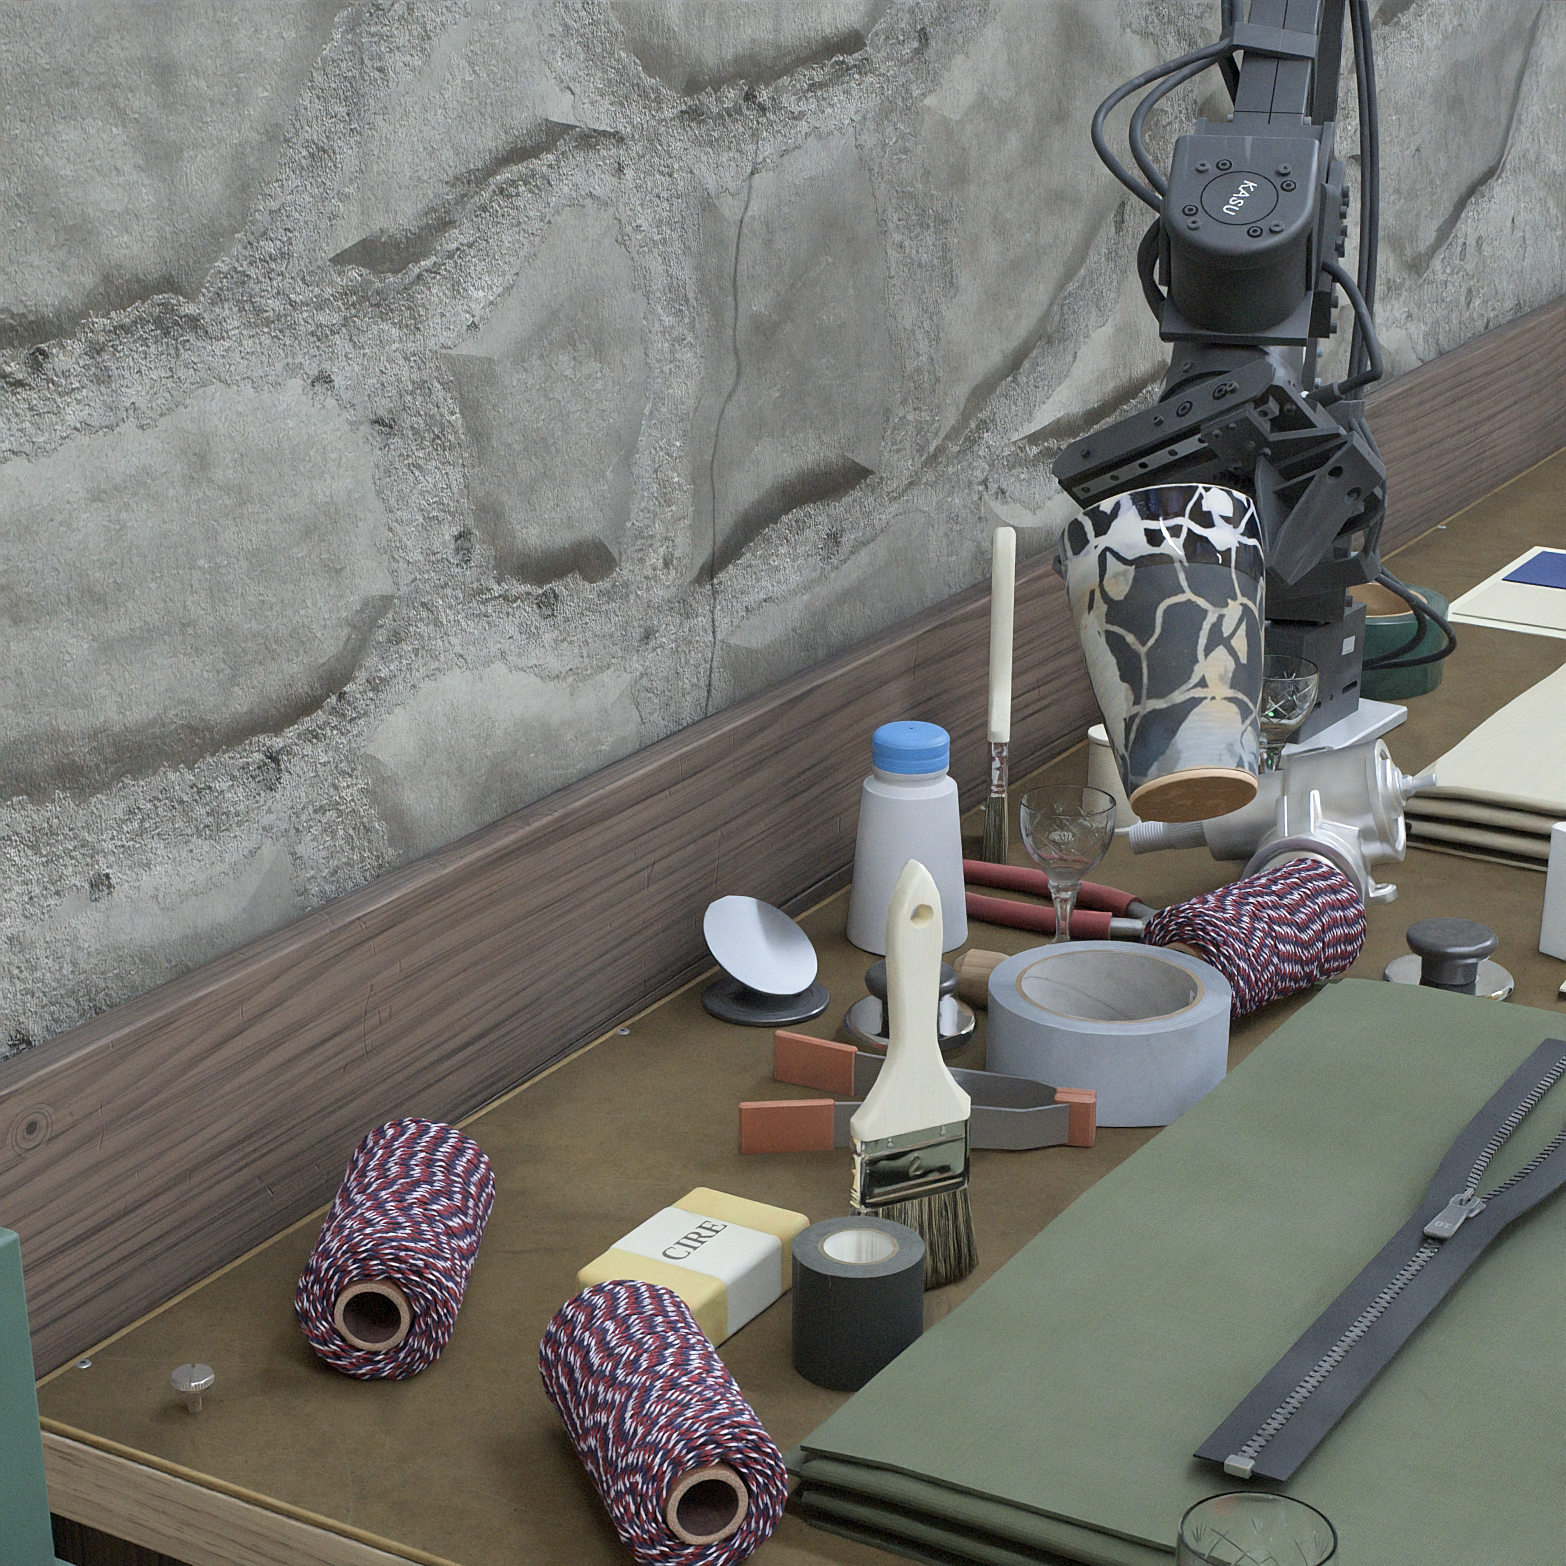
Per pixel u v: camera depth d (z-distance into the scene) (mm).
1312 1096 1323
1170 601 1229
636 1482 1033
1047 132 1716
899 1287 1158
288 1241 1281
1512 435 2464
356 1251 1155
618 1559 1067
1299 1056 1359
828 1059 1410
